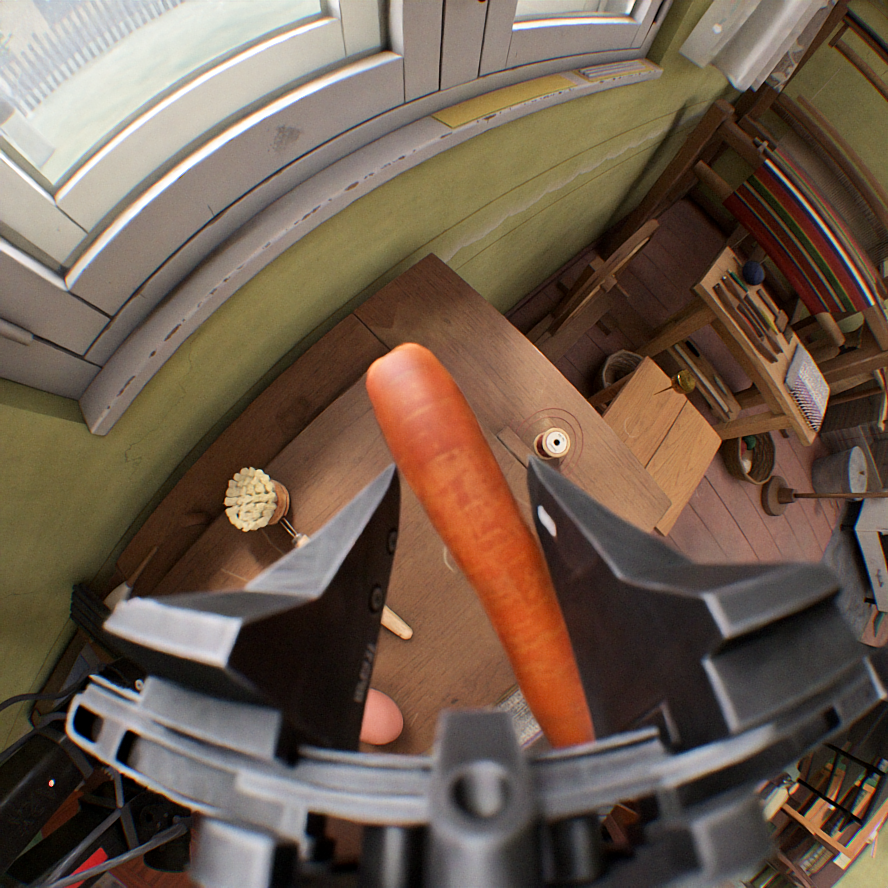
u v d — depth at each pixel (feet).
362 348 1.319
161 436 1.071
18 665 0.811
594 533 0.218
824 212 1.505
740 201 2.299
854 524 3.964
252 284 0.926
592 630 0.215
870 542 3.226
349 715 0.205
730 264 2.441
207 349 0.978
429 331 1.341
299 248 0.958
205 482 1.218
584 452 1.306
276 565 0.209
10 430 0.465
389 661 1.108
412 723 1.073
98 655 1.103
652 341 3.497
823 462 3.791
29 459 0.564
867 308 1.585
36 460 0.590
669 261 4.341
